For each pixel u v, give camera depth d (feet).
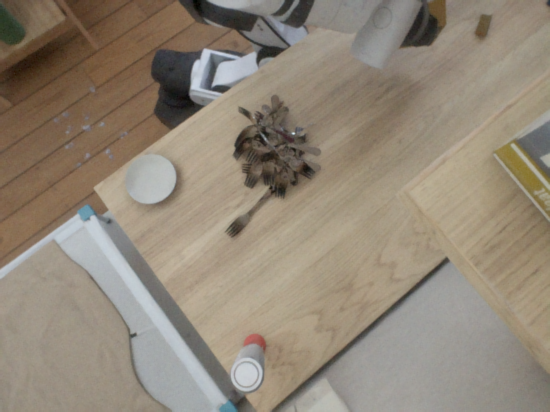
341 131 2.587
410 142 2.585
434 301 2.052
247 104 2.606
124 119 5.201
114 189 2.470
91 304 2.808
